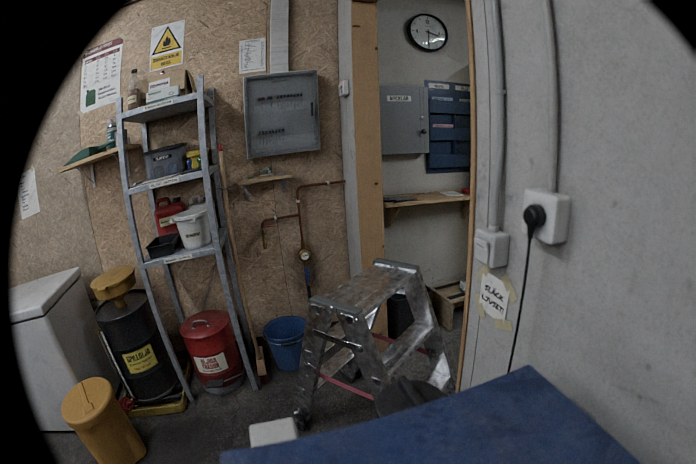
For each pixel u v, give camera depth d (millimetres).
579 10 351
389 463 379
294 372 1940
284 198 1854
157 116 1273
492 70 608
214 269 1827
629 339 439
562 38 413
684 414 327
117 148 1148
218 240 1408
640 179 374
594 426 392
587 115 432
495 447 390
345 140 1761
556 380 619
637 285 415
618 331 460
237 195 1741
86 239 1416
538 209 531
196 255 1390
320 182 1897
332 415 1626
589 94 412
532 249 639
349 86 1533
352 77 1446
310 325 1195
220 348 1646
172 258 1345
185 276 1781
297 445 404
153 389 1498
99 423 981
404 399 569
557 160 524
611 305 471
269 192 1807
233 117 1562
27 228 1158
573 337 564
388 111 1789
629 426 435
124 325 1320
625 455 330
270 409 1647
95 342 1434
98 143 1259
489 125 674
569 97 453
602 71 370
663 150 322
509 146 633
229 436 1444
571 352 572
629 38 297
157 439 1337
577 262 532
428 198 1963
